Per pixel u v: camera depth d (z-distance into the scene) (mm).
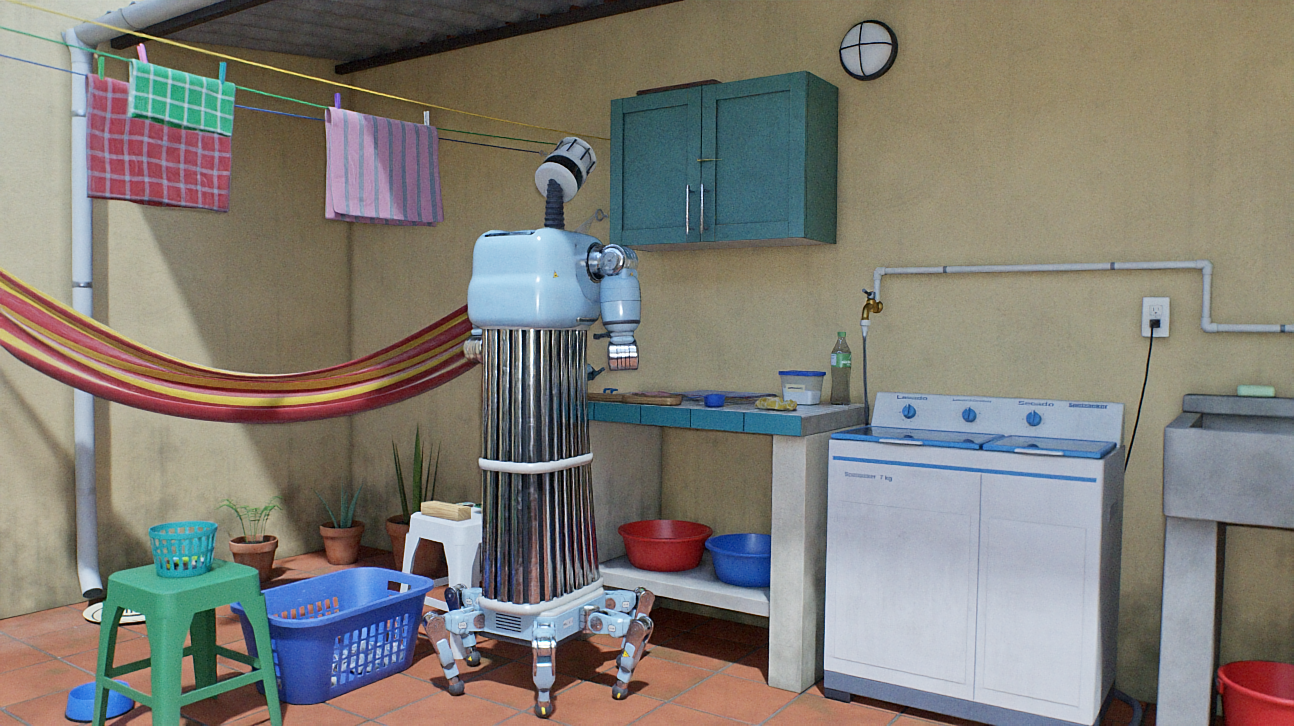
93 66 3686
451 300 4378
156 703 2327
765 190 3182
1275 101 2585
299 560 4453
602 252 2843
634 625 2768
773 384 3479
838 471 2810
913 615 2693
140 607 2383
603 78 3863
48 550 3607
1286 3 2561
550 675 2629
